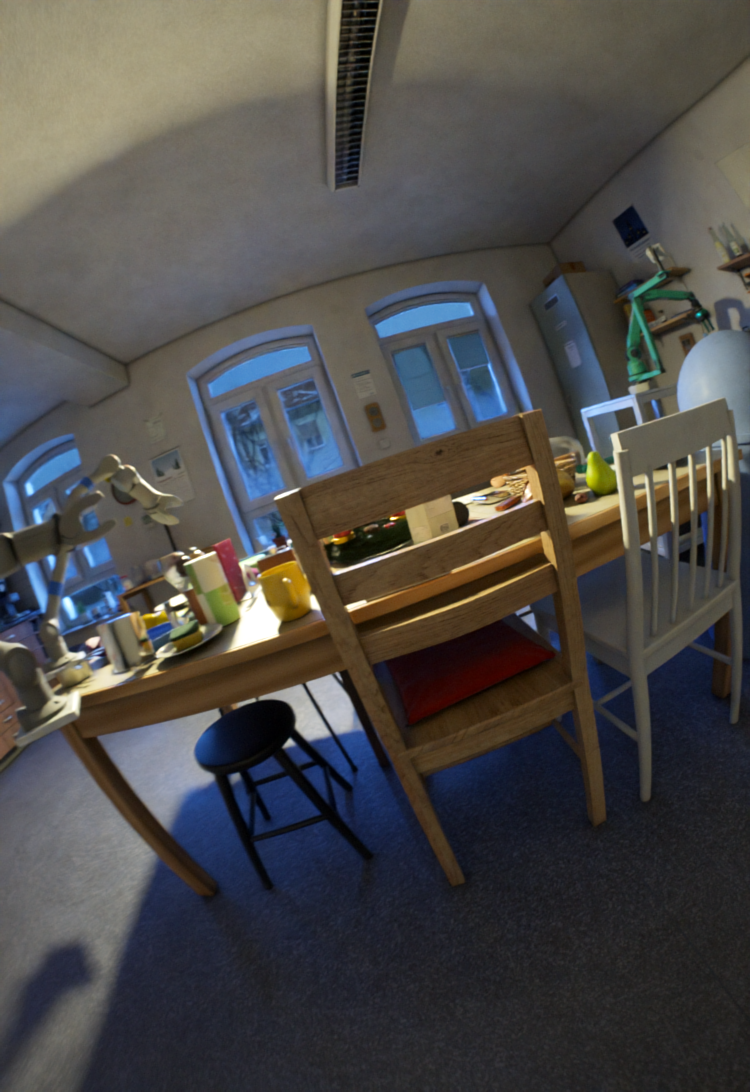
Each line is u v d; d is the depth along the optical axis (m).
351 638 0.557
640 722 0.636
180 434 2.747
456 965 0.426
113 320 1.959
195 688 0.641
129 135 0.654
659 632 0.643
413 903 0.631
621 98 0.699
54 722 0.432
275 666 0.649
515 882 0.605
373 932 0.566
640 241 1.841
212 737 0.863
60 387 2.060
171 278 1.862
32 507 2.846
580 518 0.642
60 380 1.979
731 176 0.587
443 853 0.642
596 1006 0.178
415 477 0.505
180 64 0.375
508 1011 0.256
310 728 1.546
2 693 1.829
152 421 2.706
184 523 2.840
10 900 0.393
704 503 0.700
